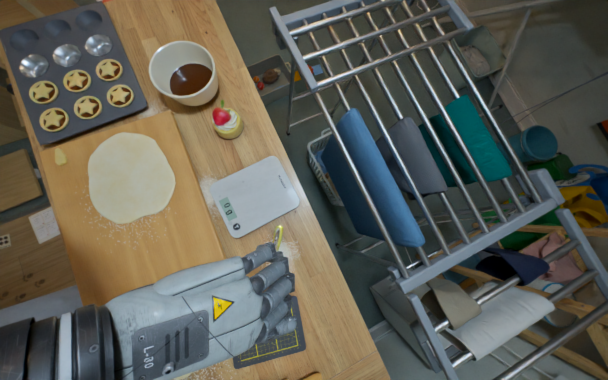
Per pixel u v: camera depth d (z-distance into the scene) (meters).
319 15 0.559
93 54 0.499
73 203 0.445
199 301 0.128
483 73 1.584
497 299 0.523
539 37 1.363
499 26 1.526
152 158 0.469
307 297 0.473
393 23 0.575
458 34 0.534
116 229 0.444
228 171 0.500
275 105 1.504
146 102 0.488
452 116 0.564
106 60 0.491
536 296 0.485
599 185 1.355
